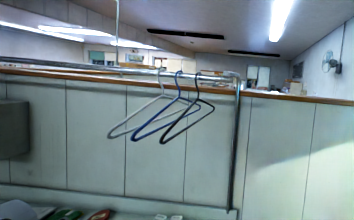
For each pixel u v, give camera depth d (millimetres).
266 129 878
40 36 6534
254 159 894
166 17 3218
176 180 918
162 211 912
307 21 2747
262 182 904
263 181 903
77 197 920
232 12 2659
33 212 473
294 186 900
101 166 924
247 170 900
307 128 871
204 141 894
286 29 3271
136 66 2209
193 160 905
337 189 895
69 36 6264
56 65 560
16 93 902
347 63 2418
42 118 910
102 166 923
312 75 4101
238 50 6400
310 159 885
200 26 3617
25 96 902
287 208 912
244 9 2499
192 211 907
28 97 902
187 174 913
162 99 881
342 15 2390
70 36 6308
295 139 878
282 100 862
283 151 885
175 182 919
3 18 4289
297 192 903
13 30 5826
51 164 931
